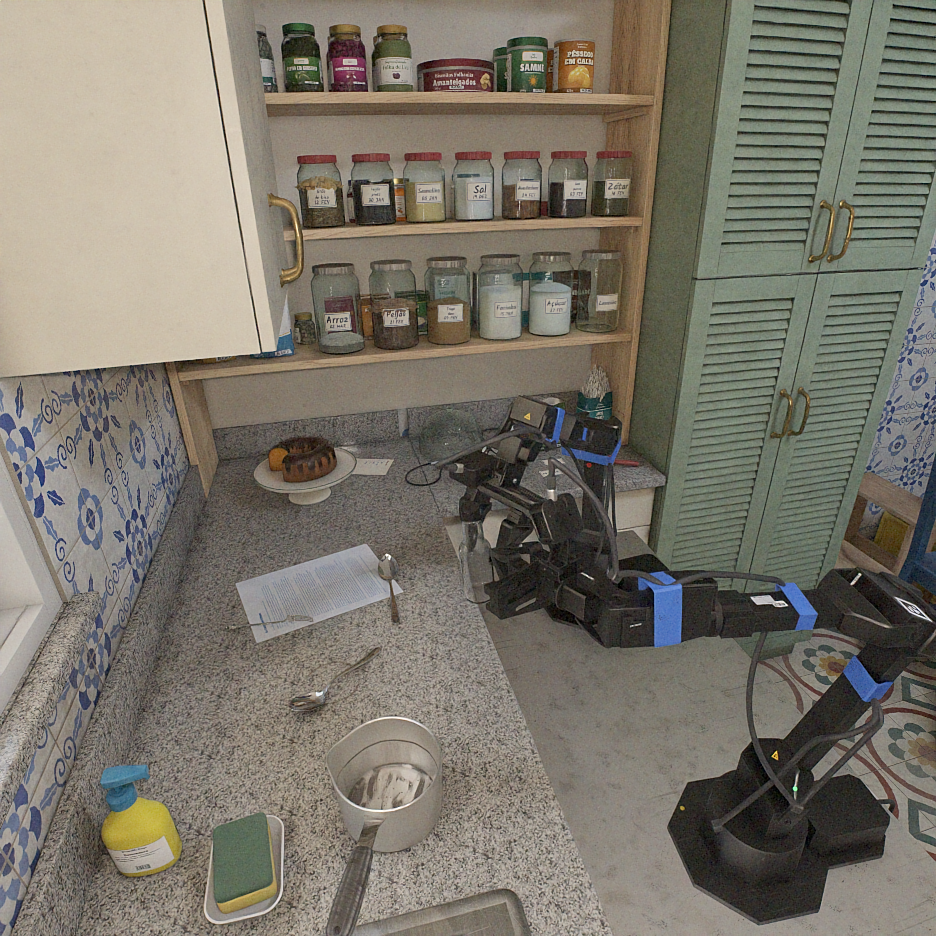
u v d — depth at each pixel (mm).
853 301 1538
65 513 819
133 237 659
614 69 1573
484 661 1026
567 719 1022
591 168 1699
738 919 728
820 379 1625
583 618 629
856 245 1467
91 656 839
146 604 1031
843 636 2316
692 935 715
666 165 1449
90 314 683
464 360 1865
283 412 1800
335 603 1177
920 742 1861
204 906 653
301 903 678
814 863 778
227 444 1789
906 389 2379
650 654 1157
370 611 1153
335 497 1575
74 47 572
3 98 576
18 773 567
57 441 822
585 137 1657
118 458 1048
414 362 1829
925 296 2197
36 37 561
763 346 1533
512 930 646
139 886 694
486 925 651
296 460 1457
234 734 897
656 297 1577
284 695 966
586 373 1987
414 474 1687
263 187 869
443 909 666
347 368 1788
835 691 699
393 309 1512
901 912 724
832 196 1389
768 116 1272
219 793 807
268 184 992
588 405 1784
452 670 1009
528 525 797
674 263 1476
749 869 746
